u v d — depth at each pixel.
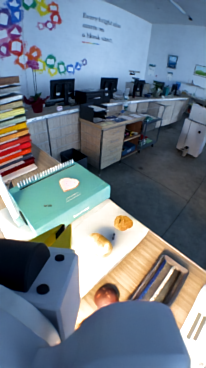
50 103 2.206
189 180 2.588
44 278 0.073
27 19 2.989
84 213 0.668
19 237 0.579
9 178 0.925
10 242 0.078
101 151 2.238
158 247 0.652
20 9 2.686
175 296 0.469
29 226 0.587
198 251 1.576
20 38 3.234
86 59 5.022
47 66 4.285
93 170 2.614
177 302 0.476
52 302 0.058
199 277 0.544
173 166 2.894
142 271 0.570
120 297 0.495
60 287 0.067
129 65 6.549
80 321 0.428
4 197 0.518
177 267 0.573
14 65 3.611
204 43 4.810
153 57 6.769
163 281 0.534
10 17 2.684
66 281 0.072
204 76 5.610
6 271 0.064
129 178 2.509
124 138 2.569
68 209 0.592
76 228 0.635
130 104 2.917
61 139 2.261
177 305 0.468
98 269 0.513
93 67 5.423
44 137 2.041
